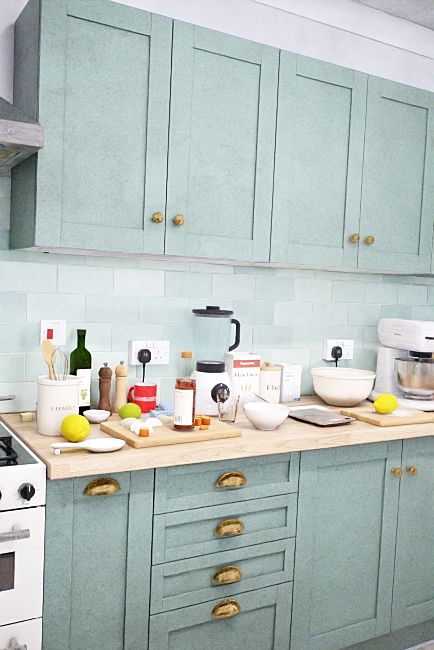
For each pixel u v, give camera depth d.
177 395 1.823
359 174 2.327
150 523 1.723
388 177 2.412
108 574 1.681
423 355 2.470
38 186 1.744
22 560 1.532
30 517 1.534
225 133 2.038
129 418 1.879
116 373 2.155
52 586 1.596
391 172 2.418
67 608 1.621
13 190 1.988
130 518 1.692
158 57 1.892
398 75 2.830
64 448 1.676
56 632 1.612
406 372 2.450
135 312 2.272
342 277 2.751
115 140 1.853
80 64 1.784
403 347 2.523
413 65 2.871
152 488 1.718
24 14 1.874
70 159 1.791
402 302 2.948
